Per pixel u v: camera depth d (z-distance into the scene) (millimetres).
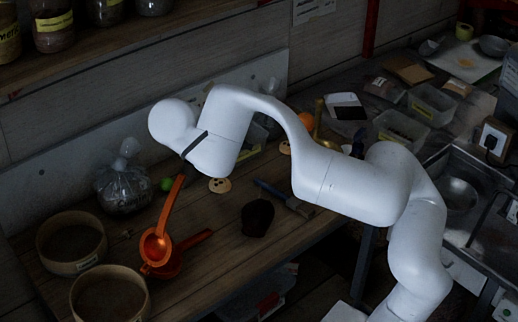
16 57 1039
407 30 2222
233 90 829
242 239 1400
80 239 1371
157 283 1282
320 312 1926
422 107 1791
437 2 2278
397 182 799
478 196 1721
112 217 1442
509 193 1339
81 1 1203
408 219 867
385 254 2271
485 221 1633
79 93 1333
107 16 1126
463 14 2443
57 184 1398
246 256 1357
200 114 898
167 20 1171
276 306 1873
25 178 1316
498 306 1485
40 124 1295
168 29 1172
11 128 1240
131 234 1399
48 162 1344
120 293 1248
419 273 807
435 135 1763
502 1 2253
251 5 1578
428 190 888
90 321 1180
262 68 1719
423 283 816
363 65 2095
